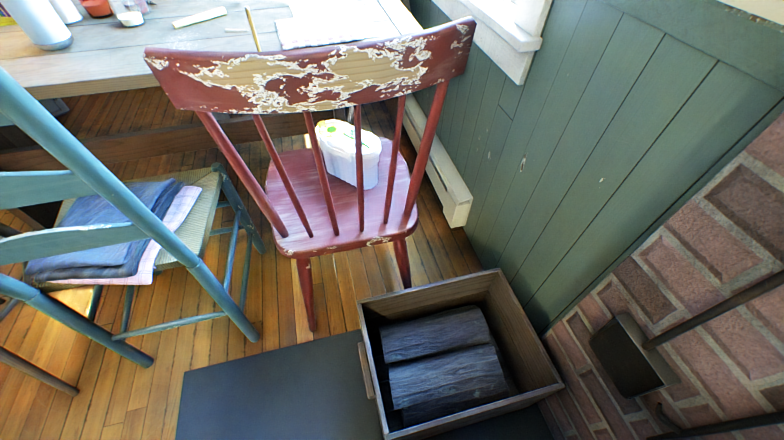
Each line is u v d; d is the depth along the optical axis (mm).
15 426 936
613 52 559
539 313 942
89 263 709
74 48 796
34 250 587
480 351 946
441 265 1270
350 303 1171
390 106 1882
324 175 586
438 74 467
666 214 525
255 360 1043
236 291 1204
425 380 898
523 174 885
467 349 964
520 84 807
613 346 621
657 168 524
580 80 639
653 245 504
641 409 589
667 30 465
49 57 765
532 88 781
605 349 643
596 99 611
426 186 1549
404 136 1800
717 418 461
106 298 1189
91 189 507
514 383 985
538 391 746
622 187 594
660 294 509
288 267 1269
